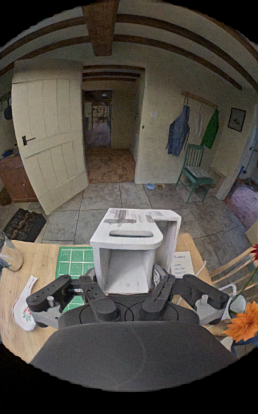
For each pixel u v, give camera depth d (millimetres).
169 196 1927
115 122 3177
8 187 1246
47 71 506
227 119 1398
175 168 2044
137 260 173
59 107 921
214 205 1824
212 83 1003
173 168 2038
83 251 383
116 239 103
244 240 1202
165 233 220
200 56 563
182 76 989
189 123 1507
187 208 1723
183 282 85
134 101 2564
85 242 1180
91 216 1478
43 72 482
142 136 1589
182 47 504
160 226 218
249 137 1099
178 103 1288
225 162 1711
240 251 1071
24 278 241
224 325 136
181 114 1357
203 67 817
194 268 349
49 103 794
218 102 1231
